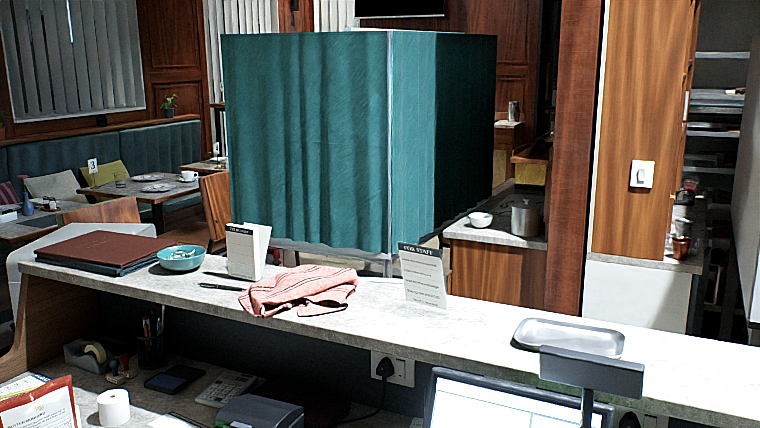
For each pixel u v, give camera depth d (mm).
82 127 4985
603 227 2334
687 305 2263
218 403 1585
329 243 2876
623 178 2265
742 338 3712
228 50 2929
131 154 5224
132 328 1931
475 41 3335
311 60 2727
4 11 4406
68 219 3102
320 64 2722
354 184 2775
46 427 1262
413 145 2803
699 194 3553
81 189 4255
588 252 2379
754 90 2311
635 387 934
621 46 2174
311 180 2857
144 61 5447
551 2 6501
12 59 4480
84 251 1725
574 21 2205
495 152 6457
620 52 2180
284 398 1557
